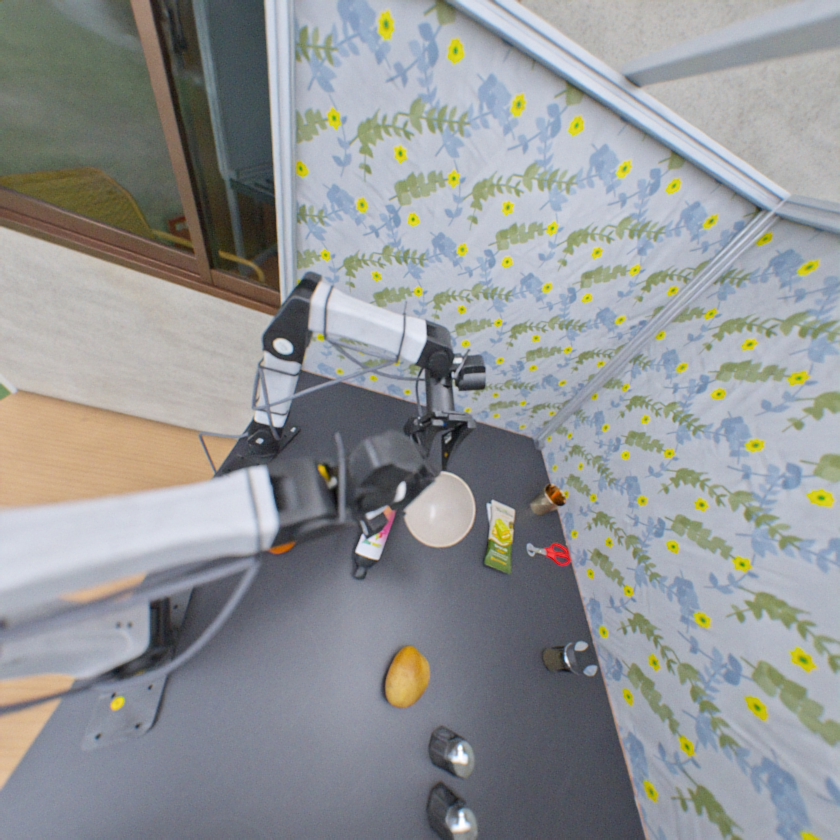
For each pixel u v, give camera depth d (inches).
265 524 9.32
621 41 19.68
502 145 20.24
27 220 30.60
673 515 23.39
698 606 20.28
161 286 34.02
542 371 34.74
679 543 22.45
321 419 32.33
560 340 31.50
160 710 15.90
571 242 24.49
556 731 21.61
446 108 19.04
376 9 16.32
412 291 28.21
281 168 20.98
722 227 23.23
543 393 37.37
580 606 28.87
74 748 14.27
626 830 19.47
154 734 15.34
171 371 43.92
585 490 32.84
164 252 33.05
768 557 17.67
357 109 19.26
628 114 18.12
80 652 10.66
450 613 24.23
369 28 16.82
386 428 34.88
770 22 9.23
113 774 14.19
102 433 49.09
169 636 14.77
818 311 18.48
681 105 21.70
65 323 38.42
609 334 30.71
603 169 20.94
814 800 14.01
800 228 20.51
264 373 19.77
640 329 30.12
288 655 19.11
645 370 29.53
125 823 13.51
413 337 17.90
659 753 20.16
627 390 31.00
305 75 18.25
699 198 21.93
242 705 17.04
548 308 28.88
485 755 19.38
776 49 9.60
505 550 28.88
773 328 20.45
